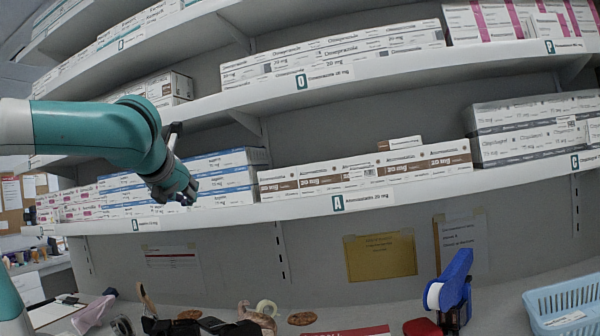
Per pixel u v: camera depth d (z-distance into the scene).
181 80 0.898
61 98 0.984
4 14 1.010
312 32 0.885
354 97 0.832
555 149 0.592
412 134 0.826
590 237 0.687
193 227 0.707
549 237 0.727
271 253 0.924
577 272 0.639
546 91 0.724
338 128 0.873
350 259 0.867
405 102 0.828
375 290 0.853
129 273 1.068
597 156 0.488
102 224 0.787
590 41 0.480
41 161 0.872
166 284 1.020
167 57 0.924
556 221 0.722
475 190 0.563
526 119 0.609
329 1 0.762
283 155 0.911
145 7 0.973
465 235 0.790
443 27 0.714
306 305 0.902
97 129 0.314
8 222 1.981
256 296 0.939
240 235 0.947
